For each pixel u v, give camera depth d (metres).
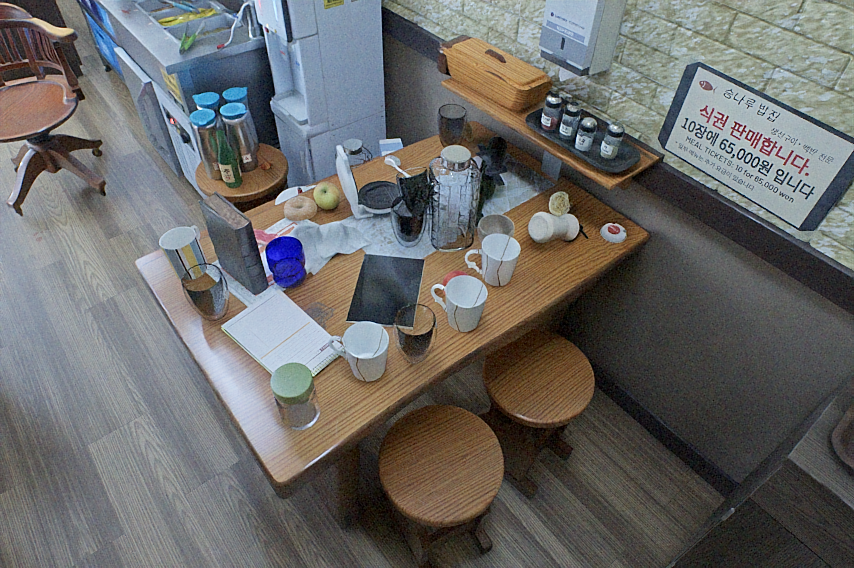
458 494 1.275
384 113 2.217
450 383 1.988
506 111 1.473
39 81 2.496
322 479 1.451
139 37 2.021
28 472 1.723
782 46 1.047
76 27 3.909
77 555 1.564
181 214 2.567
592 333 1.893
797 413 1.391
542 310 1.276
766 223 1.223
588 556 1.602
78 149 2.691
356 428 1.064
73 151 2.887
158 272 1.325
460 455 1.340
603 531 1.650
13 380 1.947
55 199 2.621
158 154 2.881
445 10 1.737
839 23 0.957
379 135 2.269
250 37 2.027
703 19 1.140
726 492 1.707
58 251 2.387
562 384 1.481
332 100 2.019
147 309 2.182
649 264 1.558
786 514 1.037
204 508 1.668
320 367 1.141
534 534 1.641
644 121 1.363
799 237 1.189
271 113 2.286
